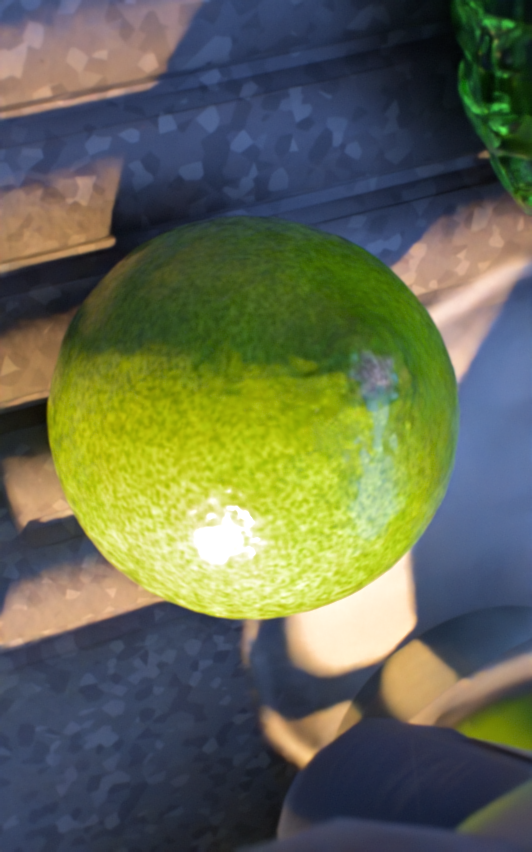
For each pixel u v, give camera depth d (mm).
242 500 217
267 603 230
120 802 312
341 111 259
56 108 243
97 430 225
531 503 313
